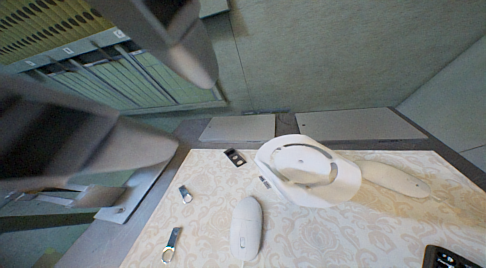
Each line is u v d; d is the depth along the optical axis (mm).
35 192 207
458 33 508
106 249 179
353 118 261
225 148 288
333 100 884
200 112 1177
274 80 789
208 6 478
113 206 224
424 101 716
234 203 193
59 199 188
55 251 885
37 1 549
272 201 184
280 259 138
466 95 558
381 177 162
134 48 700
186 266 149
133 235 186
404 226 139
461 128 577
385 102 854
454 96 596
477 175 162
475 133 538
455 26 491
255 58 680
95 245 186
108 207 220
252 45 624
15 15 610
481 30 493
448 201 146
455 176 165
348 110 283
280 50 632
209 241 163
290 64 689
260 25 550
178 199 215
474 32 500
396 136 210
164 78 823
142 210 213
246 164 243
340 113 281
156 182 253
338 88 794
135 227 194
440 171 172
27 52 782
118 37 612
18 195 203
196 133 357
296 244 145
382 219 147
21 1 545
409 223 140
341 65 666
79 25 625
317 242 143
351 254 131
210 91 884
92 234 199
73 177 1463
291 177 133
